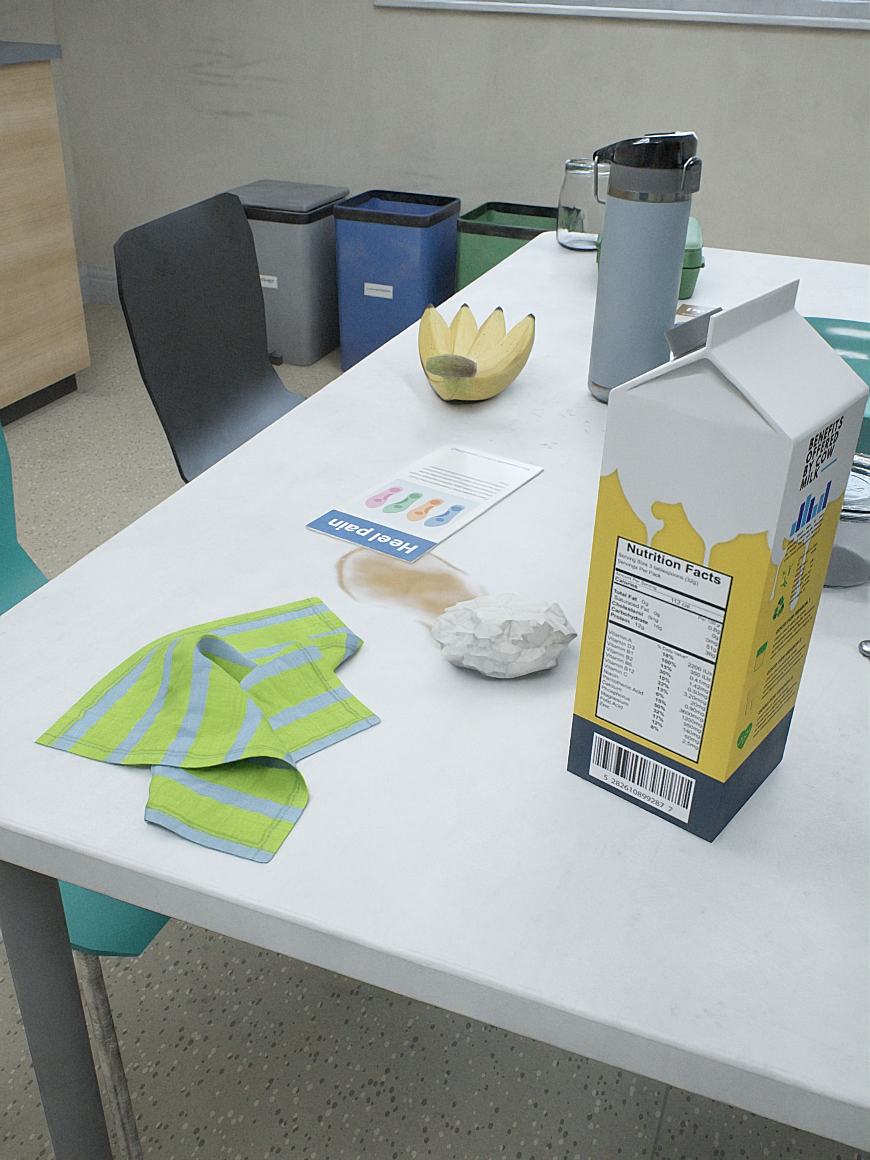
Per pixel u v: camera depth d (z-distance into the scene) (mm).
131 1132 990
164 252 1540
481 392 1079
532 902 521
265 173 3532
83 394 3159
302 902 516
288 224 3205
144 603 747
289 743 618
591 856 549
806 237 3044
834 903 526
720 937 505
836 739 638
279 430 1024
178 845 547
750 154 2998
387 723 639
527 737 631
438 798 583
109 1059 958
